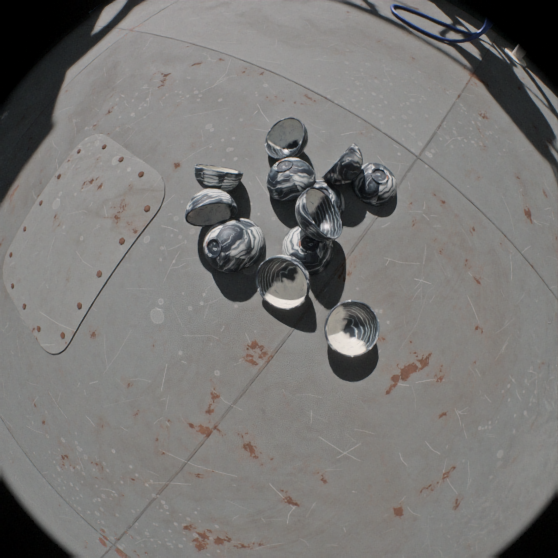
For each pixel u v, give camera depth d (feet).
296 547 1.657
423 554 1.610
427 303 1.892
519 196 2.010
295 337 1.869
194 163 2.028
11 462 1.684
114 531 1.642
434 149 2.050
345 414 1.803
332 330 1.824
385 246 1.942
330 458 1.764
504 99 2.180
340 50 2.205
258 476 1.747
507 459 1.716
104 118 2.120
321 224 1.821
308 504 1.715
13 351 1.842
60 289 1.902
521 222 1.977
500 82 2.224
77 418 1.783
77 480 1.704
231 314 1.888
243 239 1.724
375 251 1.937
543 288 1.902
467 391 1.809
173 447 1.771
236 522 1.692
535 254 1.941
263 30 2.256
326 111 2.088
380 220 1.965
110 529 1.643
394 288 1.906
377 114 2.089
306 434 1.788
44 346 1.843
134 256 1.940
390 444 1.771
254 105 2.097
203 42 2.239
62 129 2.127
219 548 1.651
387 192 1.870
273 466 1.758
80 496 1.681
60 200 2.003
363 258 1.931
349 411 1.806
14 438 1.726
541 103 2.219
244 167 2.019
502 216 1.981
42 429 1.757
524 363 1.824
